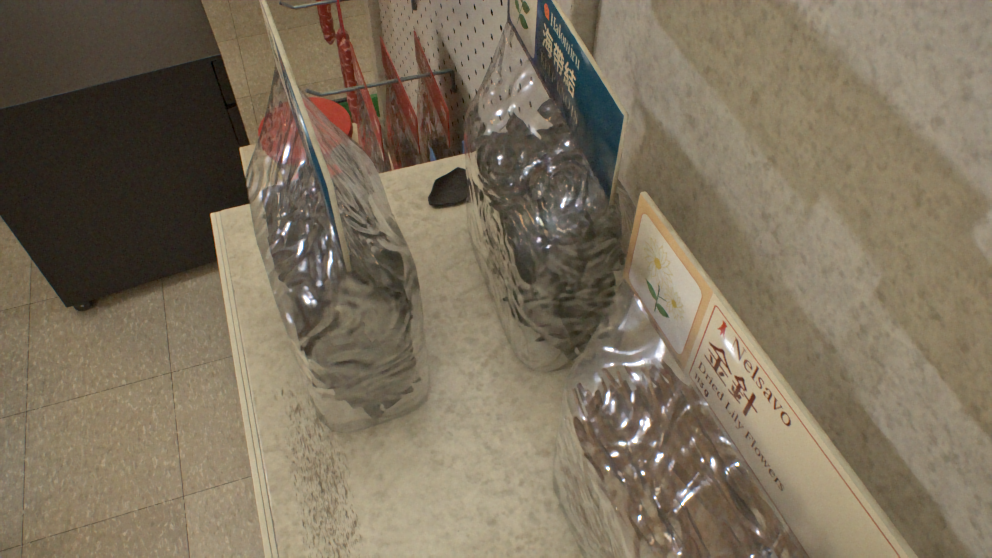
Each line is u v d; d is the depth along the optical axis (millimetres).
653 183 472
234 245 515
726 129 378
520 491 409
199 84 1536
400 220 528
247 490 1586
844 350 333
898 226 284
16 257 1970
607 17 474
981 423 270
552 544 392
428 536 395
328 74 2418
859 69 282
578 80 342
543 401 442
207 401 1713
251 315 480
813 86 309
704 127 397
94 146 1542
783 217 351
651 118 452
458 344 466
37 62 1494
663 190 461
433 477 414
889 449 321
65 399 1718
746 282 397
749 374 247
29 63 1492
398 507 404
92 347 1802
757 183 364
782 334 377
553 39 361
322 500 407
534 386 448
